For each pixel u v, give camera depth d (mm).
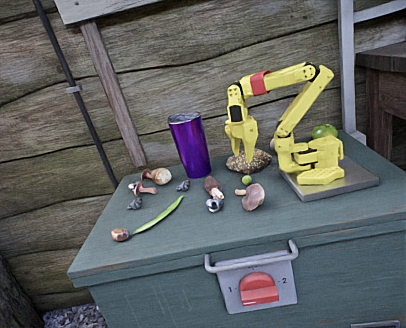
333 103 911
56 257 1160
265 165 738
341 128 939
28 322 1171
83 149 974
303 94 534
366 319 614
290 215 545
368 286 577
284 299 576
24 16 809
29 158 988
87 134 942
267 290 533
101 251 579
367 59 774
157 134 952
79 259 572
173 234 573
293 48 845
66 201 1058
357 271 562
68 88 847
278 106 916
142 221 645
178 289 581
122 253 557
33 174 1008
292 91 886
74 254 1154
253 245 521
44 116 924
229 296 572
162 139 958
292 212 552
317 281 572
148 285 576
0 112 922
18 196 1039
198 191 711
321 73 509
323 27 826
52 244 1123
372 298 590
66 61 854
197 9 802
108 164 951
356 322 618
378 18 818
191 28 818
